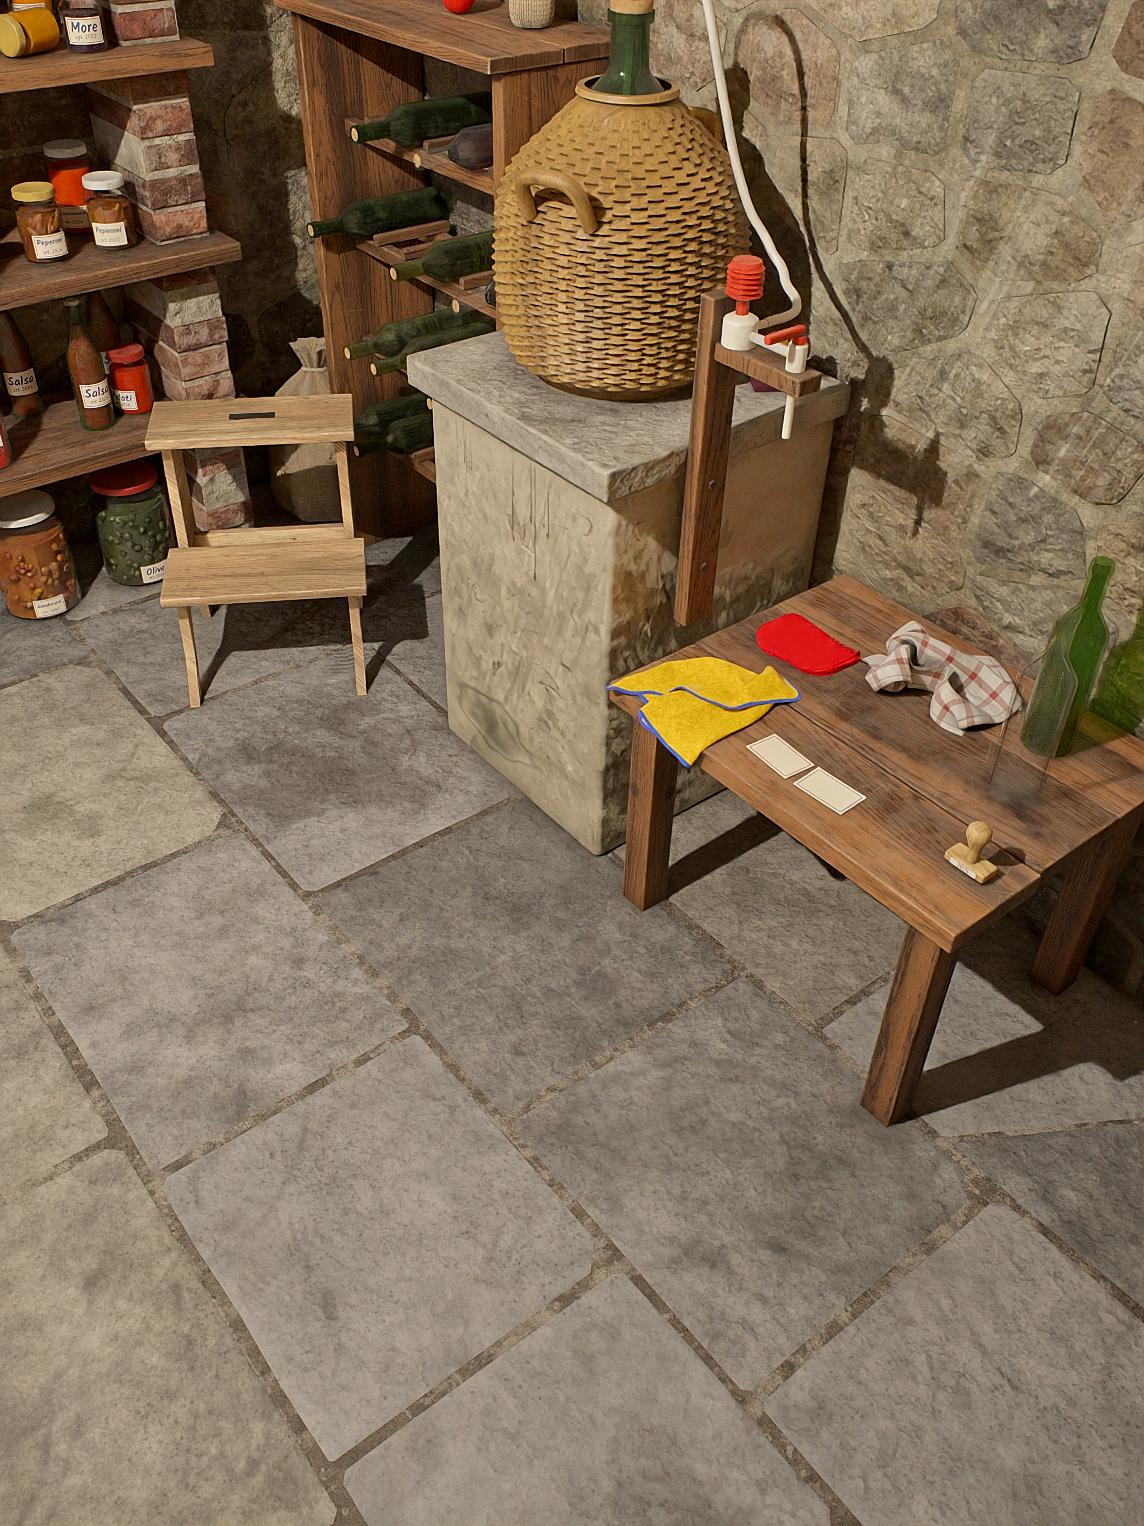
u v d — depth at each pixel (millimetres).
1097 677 1910
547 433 1899
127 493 2865
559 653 2152
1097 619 1867
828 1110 1921
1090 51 1568
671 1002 2076
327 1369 1613
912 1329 1664
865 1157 1860
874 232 1914
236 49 2810
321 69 2497
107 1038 2003
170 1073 1954
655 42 2110
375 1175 1825
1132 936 2047
